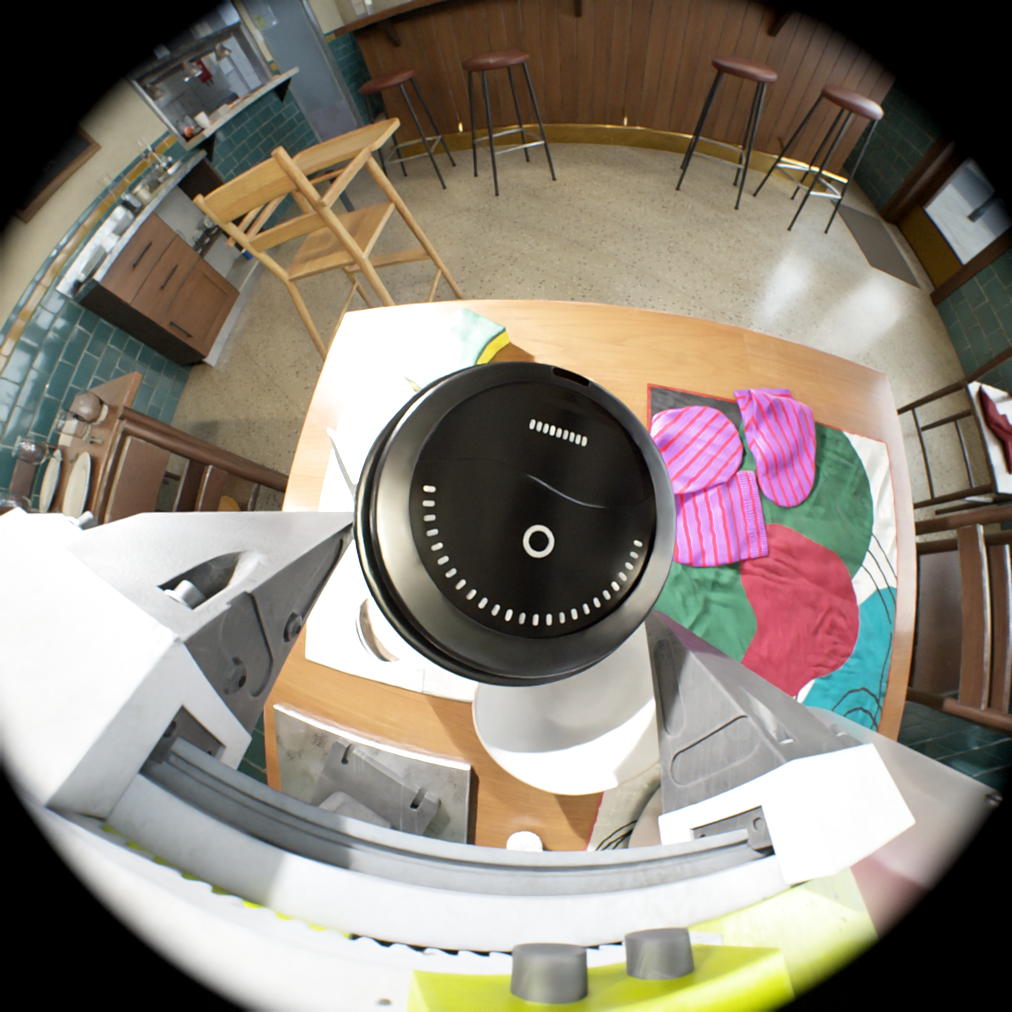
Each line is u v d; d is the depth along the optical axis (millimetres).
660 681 82
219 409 1414
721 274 1173
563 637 73
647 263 1227
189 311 1197
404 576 67
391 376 362
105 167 574
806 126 904
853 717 208
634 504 86
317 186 1917
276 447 1277
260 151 1372
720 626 261
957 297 802
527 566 75
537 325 350
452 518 73
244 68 1410
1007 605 217
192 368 1574
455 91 1221
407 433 73
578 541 79
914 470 860
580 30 795
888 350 980
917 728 495
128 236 704
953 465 813
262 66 981
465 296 1298
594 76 1051
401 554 68
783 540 266
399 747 275
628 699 249
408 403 84
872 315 1027
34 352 599
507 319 357
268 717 297
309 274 736
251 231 560
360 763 257
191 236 1210
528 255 1312
